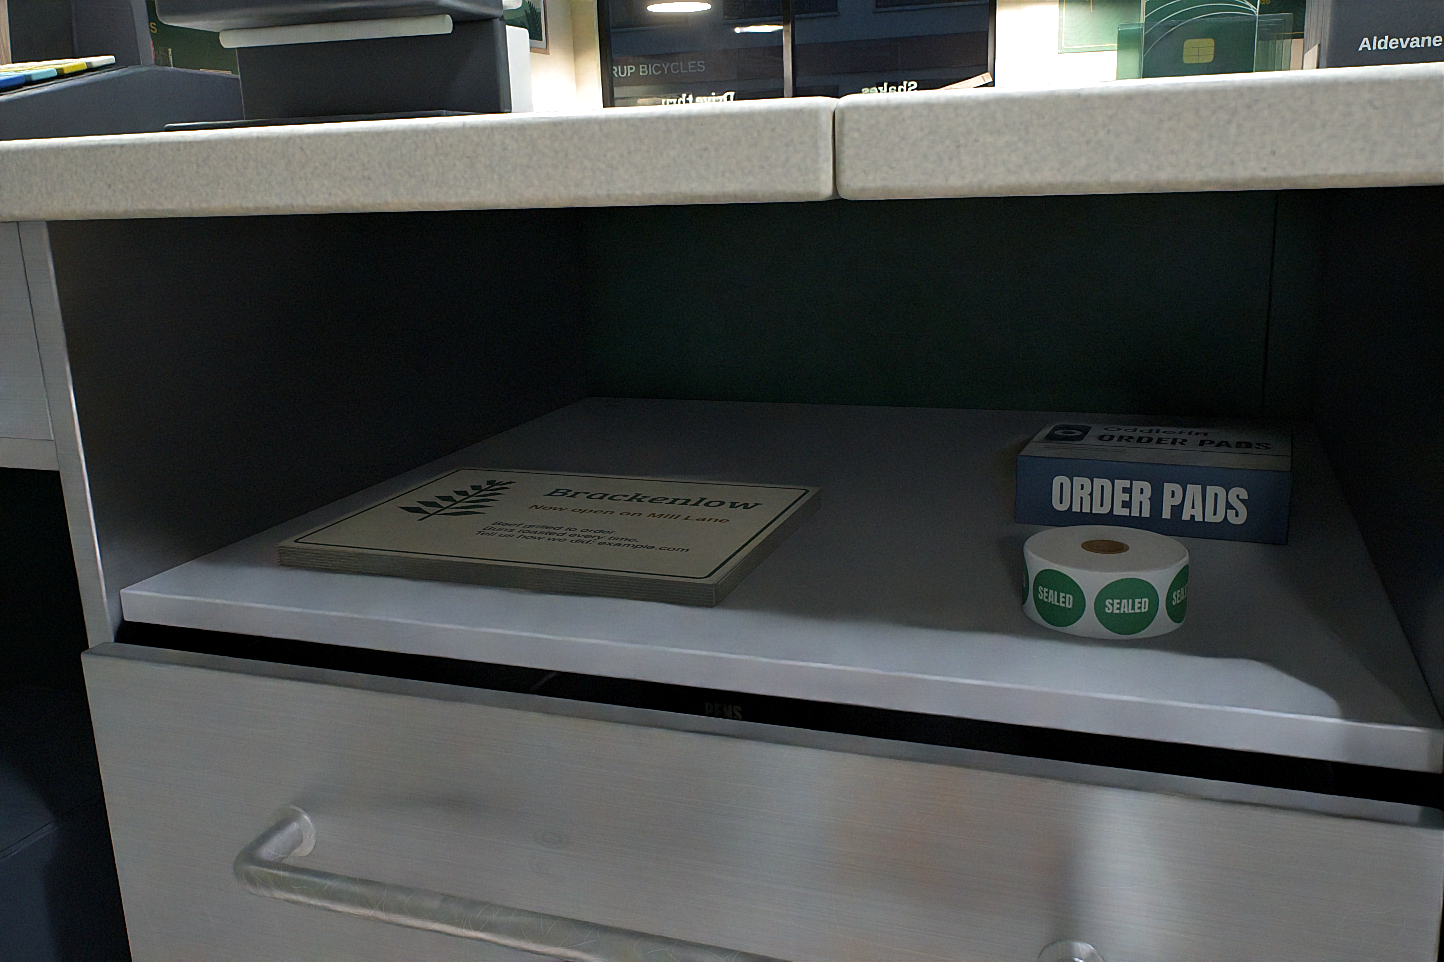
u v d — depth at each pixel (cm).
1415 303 62.3
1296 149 43.0
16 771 99.7
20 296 69.4
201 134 58.6
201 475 79.4
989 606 65.7
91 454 71.3
